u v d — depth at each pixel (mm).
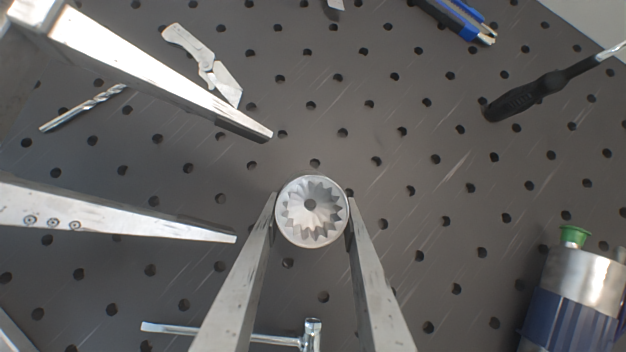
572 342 198
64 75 278
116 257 246
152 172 262
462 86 295
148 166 263
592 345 194
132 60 109
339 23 304
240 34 296
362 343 101
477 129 285
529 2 321
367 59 297
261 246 121
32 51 107
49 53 111
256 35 297
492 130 286
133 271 244
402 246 258
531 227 267
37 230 248
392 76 303
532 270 259
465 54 303
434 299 250
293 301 244
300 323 241
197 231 120
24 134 265
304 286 247
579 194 276
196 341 82
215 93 281
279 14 303
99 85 287
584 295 204
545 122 290
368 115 284
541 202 272
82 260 244
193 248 250
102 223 102
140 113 274
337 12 307
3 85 100
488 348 243
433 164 276
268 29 299
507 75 303
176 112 276
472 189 277
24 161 259
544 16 318
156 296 241
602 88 302
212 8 301
